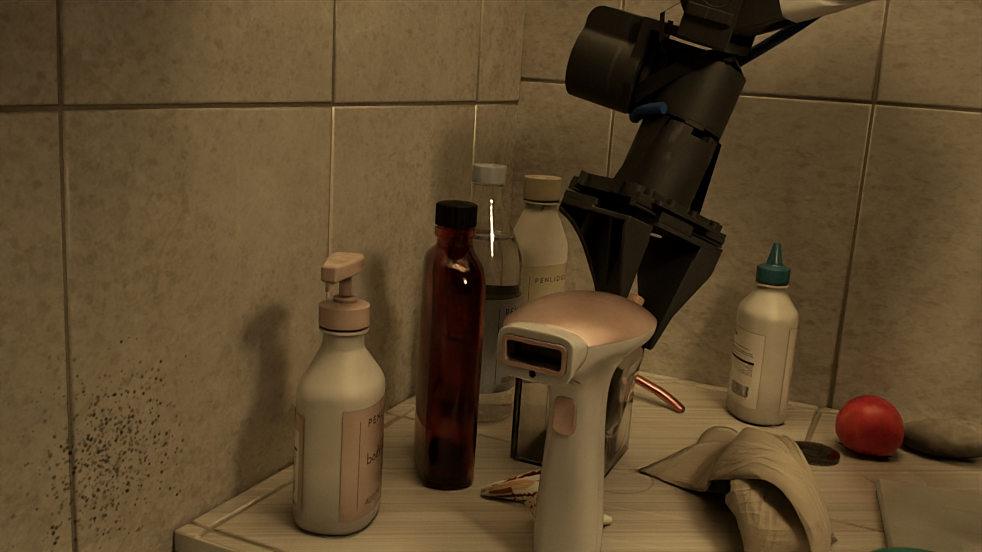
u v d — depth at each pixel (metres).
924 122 0.886
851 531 0.698
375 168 0.804
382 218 0.826
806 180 0.940
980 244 0.883
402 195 0.851
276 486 0.712
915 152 0.894
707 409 0.937
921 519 0.702
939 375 0.917
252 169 0.659
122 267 0.566
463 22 0.908
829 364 0.960
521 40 1.035
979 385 0.903
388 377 0.878
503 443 0.819
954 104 0.873
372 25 0.768
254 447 0.709
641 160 0.679
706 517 0.705
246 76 0.640
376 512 0.670
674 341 1.025
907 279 0.915
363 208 0.796
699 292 1.004
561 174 1.048
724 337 1.001
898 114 0.894
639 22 0.690
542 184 0.944
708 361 1.012
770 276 0.886
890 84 0.893
